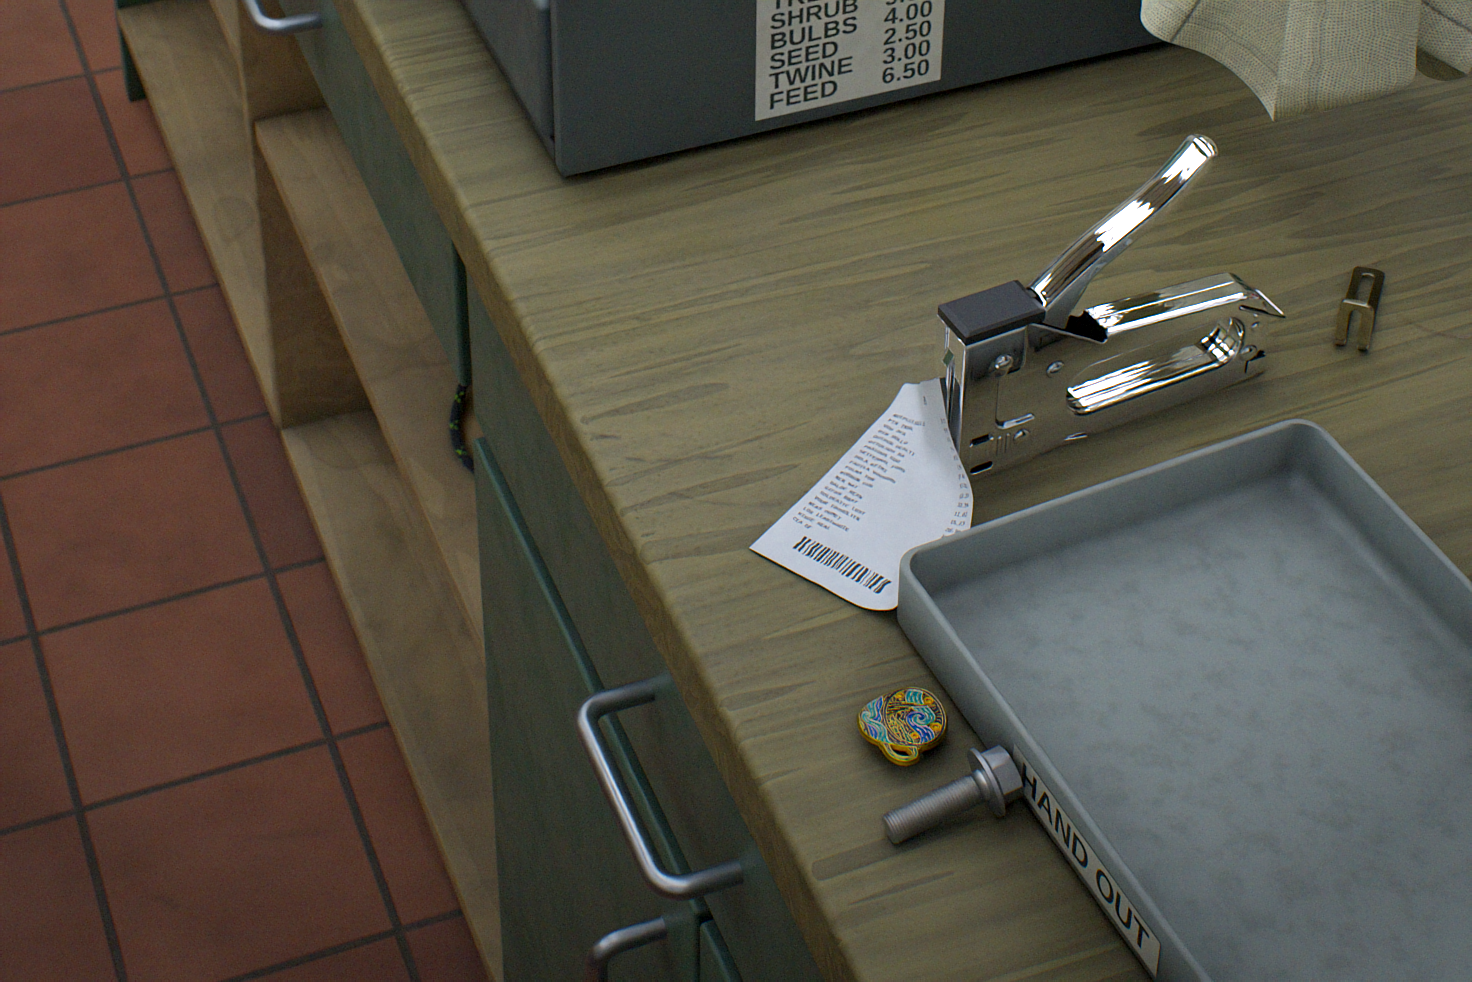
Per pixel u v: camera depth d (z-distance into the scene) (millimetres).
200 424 2623
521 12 1387
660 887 1211
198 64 2897
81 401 2648
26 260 2821
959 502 1205
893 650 1146
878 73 1435
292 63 2254
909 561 1138
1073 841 1042
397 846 2221
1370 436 1253
